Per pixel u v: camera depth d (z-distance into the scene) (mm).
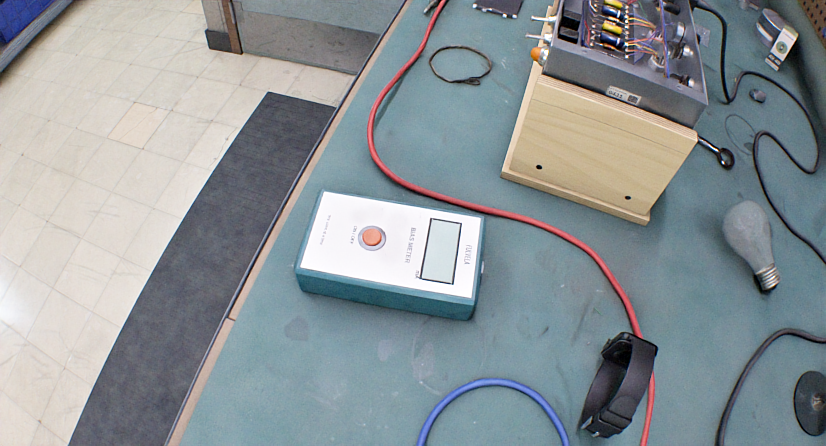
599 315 426
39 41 2014
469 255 410
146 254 1383
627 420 307
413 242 414
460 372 395
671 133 381
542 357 404
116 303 1287
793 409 365
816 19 630
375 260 404
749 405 372
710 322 422
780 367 392
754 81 652
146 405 1130
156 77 1821
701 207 500
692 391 384
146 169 1560
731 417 367
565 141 439
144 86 1791
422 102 562
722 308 431
